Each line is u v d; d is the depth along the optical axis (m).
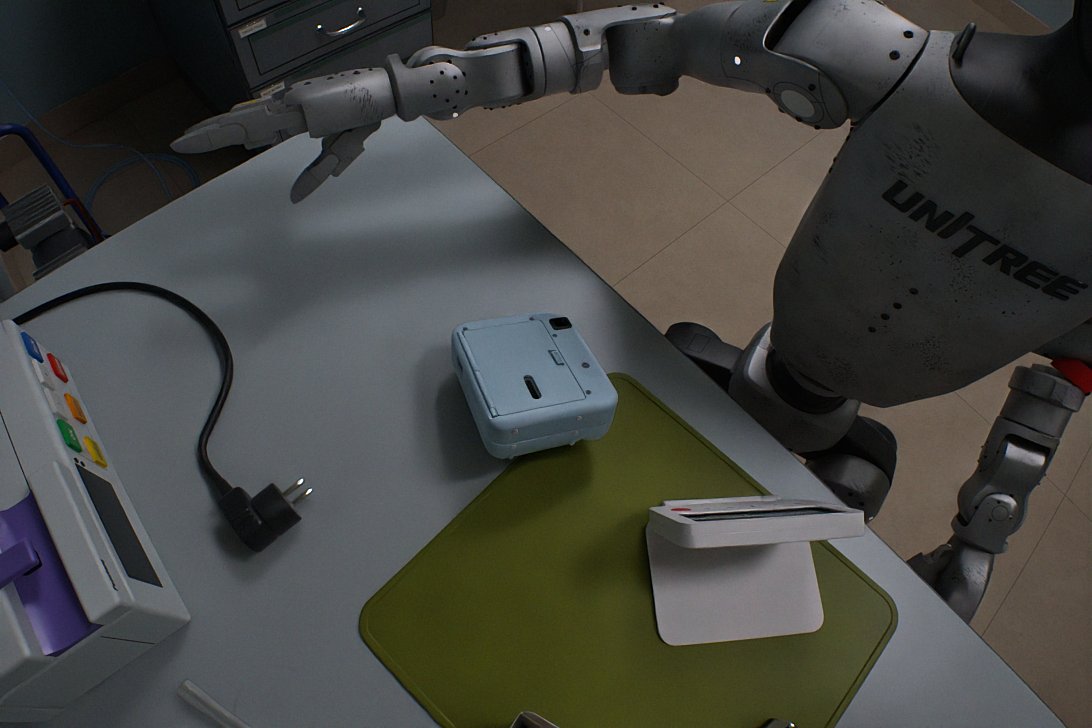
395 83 0.477
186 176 1.697
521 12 2.143
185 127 1.785
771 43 0.427
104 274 0.552
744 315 1.610
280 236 0.584
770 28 0.396
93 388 0.500
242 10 1.185
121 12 1.614
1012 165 0.328
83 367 0.508
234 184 0.610
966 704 0.432
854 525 0.395
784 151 1.909
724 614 0.450
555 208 1.730
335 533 0.463
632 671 0.431
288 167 0.625
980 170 0.338
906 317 0.434
